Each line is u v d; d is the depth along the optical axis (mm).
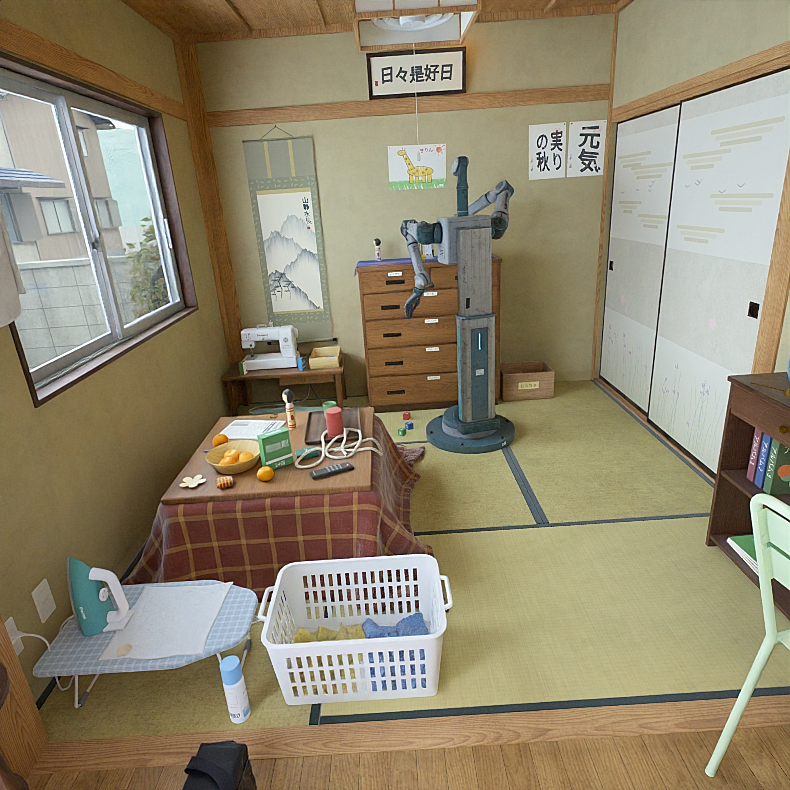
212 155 3470
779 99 2014
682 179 2697
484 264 2797
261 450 2135
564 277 3790
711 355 2553
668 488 2563
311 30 3230
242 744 1302
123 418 2307
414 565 1815
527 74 3356
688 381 2767
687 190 2660
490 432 3134
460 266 2792
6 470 1600
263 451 2119
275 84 3350
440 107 3397
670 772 1338
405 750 1435
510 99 3389
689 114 2600
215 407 3493
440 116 3428
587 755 1391
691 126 2589
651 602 1880
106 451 2155
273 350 3932
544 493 2593
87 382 2054
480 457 2986
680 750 1387
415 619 1847
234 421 2666
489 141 3482
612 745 1411
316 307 3820
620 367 3653
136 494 2375
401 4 1888
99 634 1628
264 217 3607
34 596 1676
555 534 2282
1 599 1547
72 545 1894
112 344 2401
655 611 1839
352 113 3399
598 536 2250
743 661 1628
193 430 3089
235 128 3429
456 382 3596
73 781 1414
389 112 3401
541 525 2349
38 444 1750
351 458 2217
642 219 3203
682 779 1320
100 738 1526
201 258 3417
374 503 1988
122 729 1548
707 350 2582
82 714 1604
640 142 3164
